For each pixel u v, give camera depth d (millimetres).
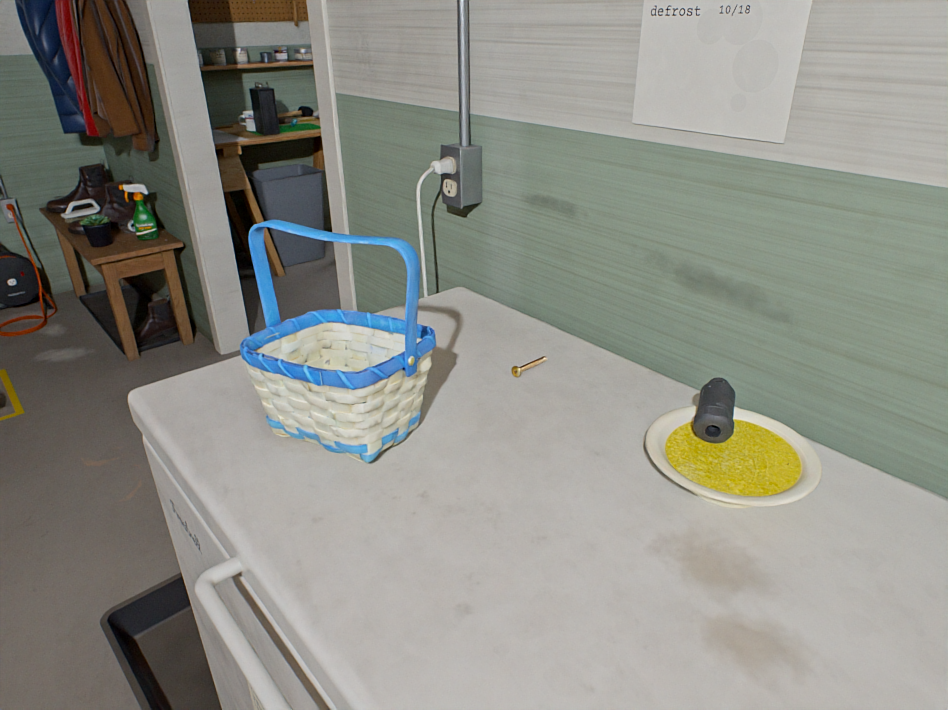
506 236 1175
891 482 669
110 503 1937
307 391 657
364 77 1361
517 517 626
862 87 679
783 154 761
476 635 508
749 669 480
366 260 1593
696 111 824
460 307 1072
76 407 2412
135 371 2652
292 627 532
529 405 804
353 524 619
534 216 1105
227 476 685
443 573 564
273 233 3603
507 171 1121
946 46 617
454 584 553
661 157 885
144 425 798
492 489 663
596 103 939
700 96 814
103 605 1603
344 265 1663
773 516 625
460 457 711
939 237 668
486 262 1241
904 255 697
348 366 798
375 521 623
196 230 2528
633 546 591
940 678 473
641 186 924
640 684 470
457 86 1152
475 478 679
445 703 458
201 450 726
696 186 858
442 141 1230
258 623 654
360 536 605
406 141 1318
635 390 834
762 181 790
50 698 1386
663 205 906
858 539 597
